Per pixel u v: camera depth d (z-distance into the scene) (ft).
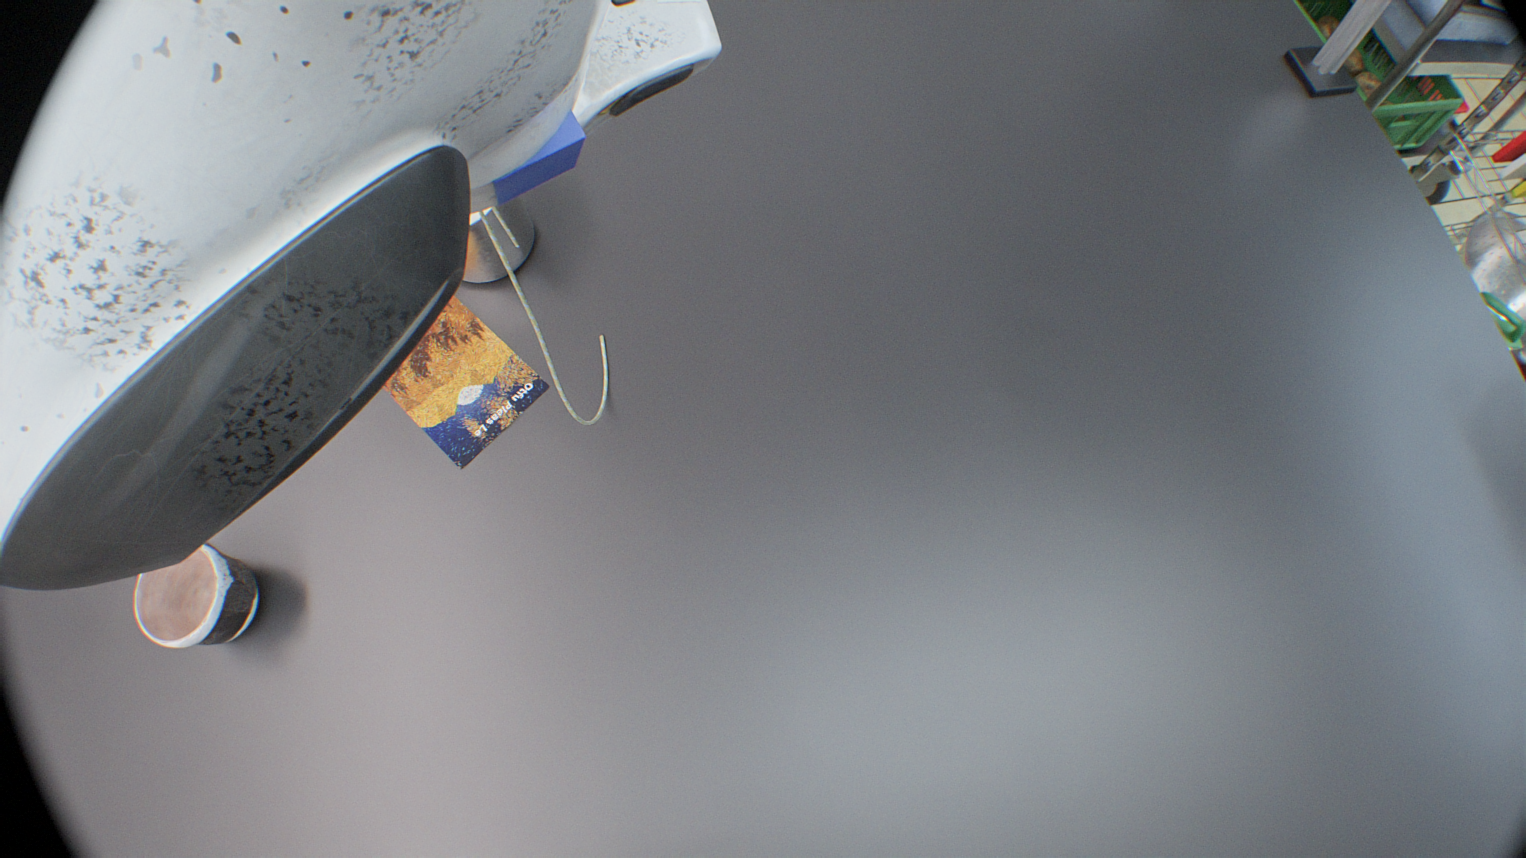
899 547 1.737
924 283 1.968
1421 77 4.449
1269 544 1.739
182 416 0.297
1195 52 2.264
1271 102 2.201
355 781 1.556
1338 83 2.191
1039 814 1.547
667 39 0.686
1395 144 4.600
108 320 0.258
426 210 0.357
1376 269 2.002
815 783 1.570
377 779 1.559
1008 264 1.988
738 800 1.558
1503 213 3.349
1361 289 1.978
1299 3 4.390
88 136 0.210
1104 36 2.276
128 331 0.268
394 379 1.871
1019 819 1.544
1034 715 1.615
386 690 1.623
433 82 0.302
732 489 1.781
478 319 1.928
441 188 0.363
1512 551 1.727
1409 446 1.823
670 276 1.972
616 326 1.923
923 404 1.855
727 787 1.566
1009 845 1.527
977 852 1.523
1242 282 1.978
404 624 1.672
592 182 2.072
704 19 0.710
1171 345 1.912
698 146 2.113
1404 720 1.596
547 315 1.934
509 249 1.877
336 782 1.554
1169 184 2.083
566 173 2.083
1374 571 1.715
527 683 1.633
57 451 0.263
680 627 1.675
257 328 0.308
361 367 0.363
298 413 0.344
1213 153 2.125
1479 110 3.298
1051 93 2.189
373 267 0.343
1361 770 1.562
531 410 1.846
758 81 2.195
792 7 2.301
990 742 1.597
